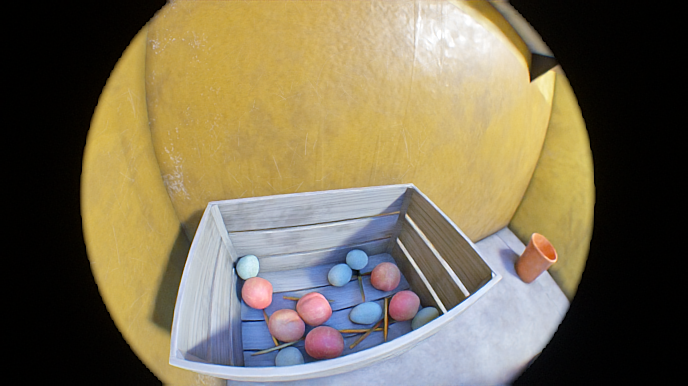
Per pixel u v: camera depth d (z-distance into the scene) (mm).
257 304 351
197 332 154
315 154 416
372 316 358
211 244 301
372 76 345
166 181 331
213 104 289
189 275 192
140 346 102
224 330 239
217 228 349
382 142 441
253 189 420
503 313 535
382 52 315
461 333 516
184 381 152
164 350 160
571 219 499
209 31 196
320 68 313
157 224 290
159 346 152
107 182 131
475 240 980
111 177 142
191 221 412
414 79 364
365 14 256
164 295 250
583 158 369
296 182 442
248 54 257
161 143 282
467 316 582
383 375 415
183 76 229
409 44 310
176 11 127
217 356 171
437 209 375
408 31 290
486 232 991
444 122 449
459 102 422
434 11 255
